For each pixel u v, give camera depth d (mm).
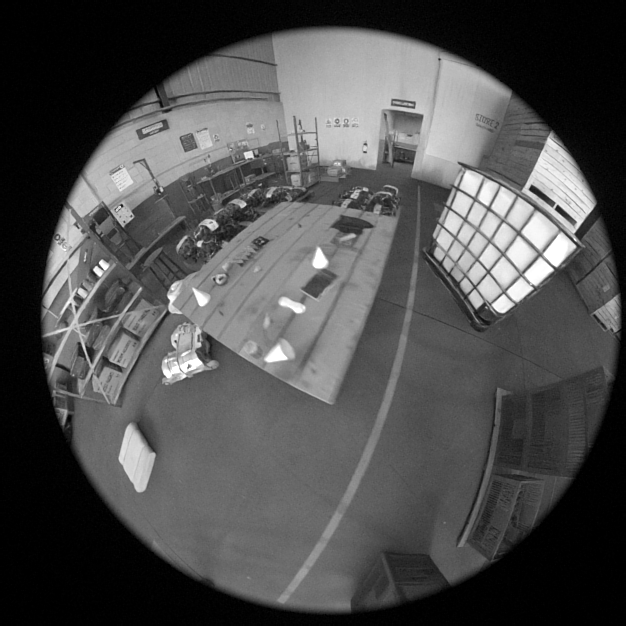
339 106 2907
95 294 1347
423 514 586
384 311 1429
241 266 748
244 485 739
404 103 2242
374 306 1459
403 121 4698
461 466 729
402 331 1322
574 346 982
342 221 877
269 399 1079
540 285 632
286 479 789
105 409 800
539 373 953
